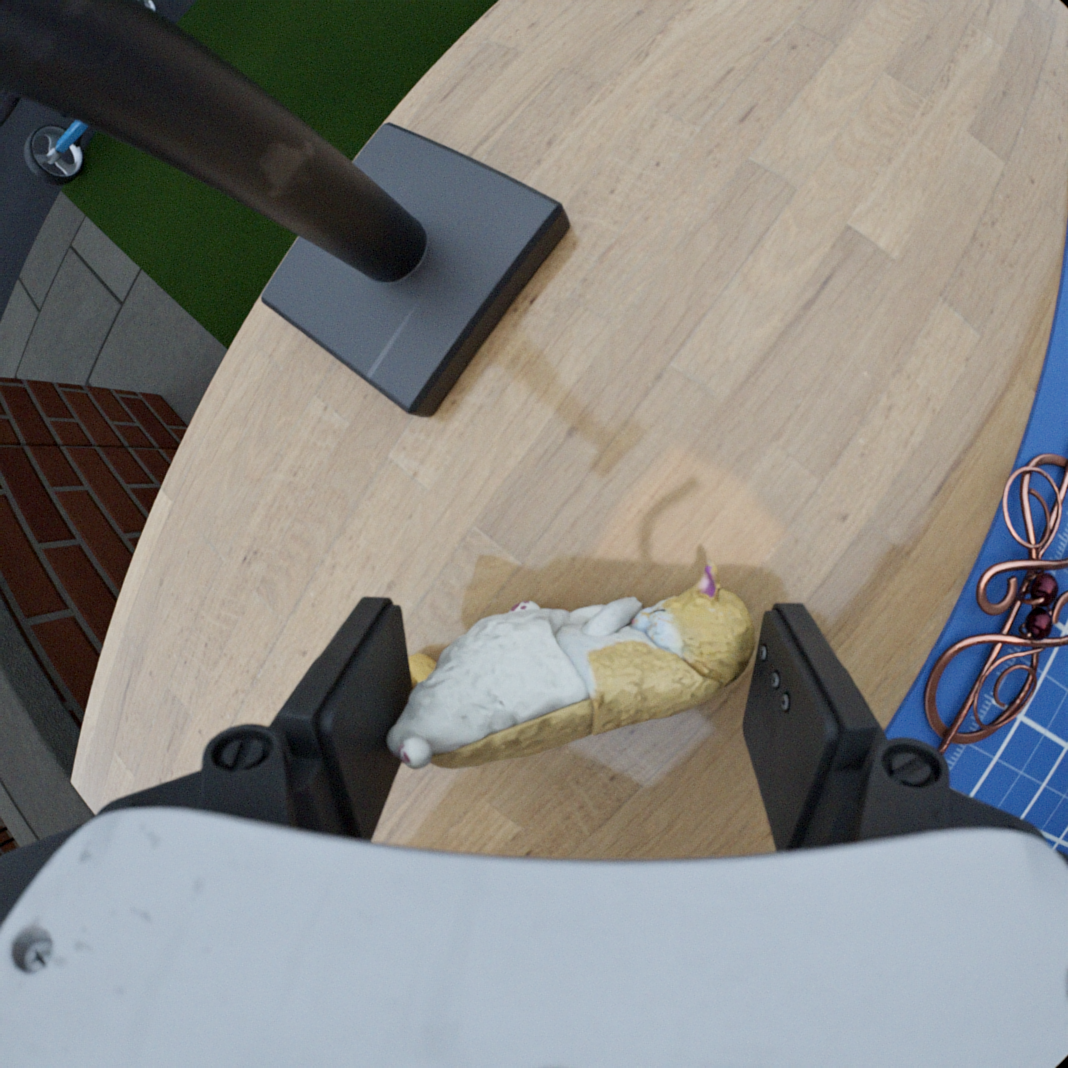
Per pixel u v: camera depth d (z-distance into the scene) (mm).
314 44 966
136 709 181
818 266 116
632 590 134
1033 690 101
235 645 164
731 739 130
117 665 182
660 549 131
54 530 582
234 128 63
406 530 146
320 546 153
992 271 103
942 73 97
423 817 153
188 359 1086
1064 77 80
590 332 131
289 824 59
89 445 777
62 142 1039
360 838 86
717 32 114
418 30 905
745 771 130
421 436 143
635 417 130
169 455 941
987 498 110
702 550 129
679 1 115
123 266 1137
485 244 123
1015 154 95
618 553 134
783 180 116
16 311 1300
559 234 127
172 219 1087
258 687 163
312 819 74
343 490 150
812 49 108
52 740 365
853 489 119
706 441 127
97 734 191
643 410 130
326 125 970
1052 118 87
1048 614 92
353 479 149
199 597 167
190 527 165
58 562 550
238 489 159
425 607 147
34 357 1265
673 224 124
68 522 613
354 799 84
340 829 82
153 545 171
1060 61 78
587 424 133
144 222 1114
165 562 170
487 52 130
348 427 148
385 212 106
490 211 123
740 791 130
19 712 361
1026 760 107
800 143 113
